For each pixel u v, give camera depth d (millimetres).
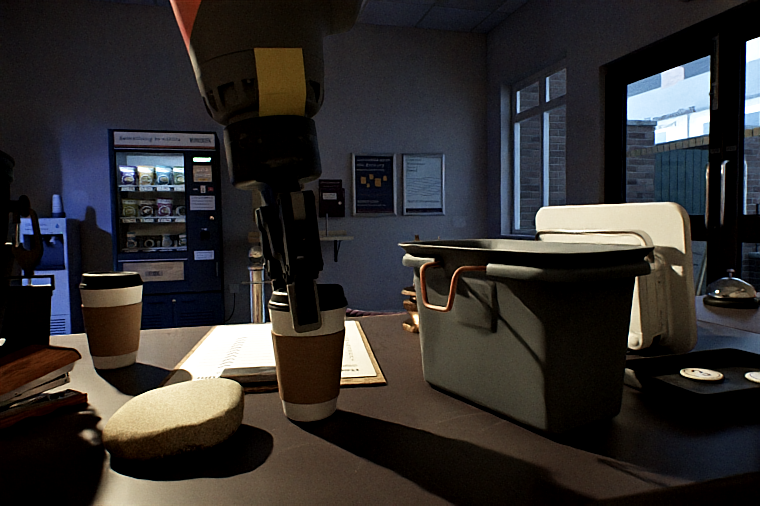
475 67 5401
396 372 561
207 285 4248
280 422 426
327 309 410
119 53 4557
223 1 371
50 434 409
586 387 393
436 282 476
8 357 435
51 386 459
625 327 407
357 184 5135
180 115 4706
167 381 526
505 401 418
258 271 1749
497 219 5304
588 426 409
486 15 4918
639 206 627
